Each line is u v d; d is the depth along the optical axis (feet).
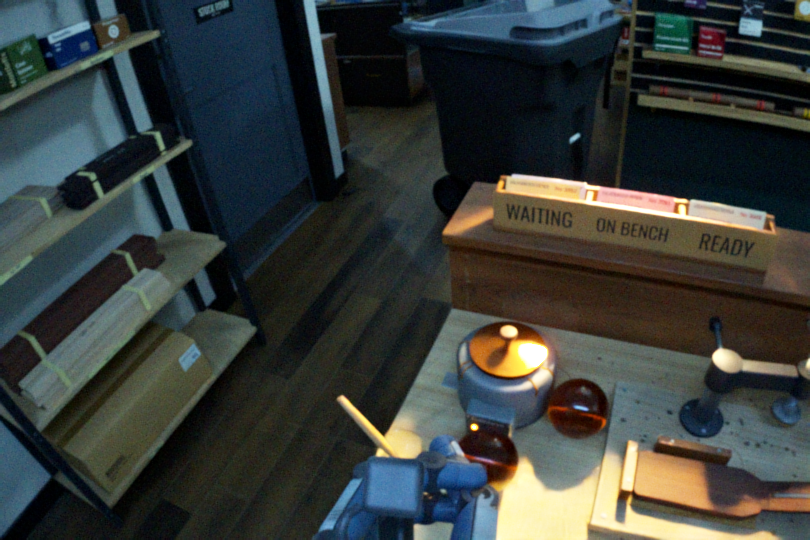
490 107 7.292
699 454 2.079
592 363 2.752
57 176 5.017
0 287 4.578
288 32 8.413
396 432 2.552
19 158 4.538
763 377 1.963
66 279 5.359
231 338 6.958
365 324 7.496
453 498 0.841
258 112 8.426
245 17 7.543
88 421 5.109
